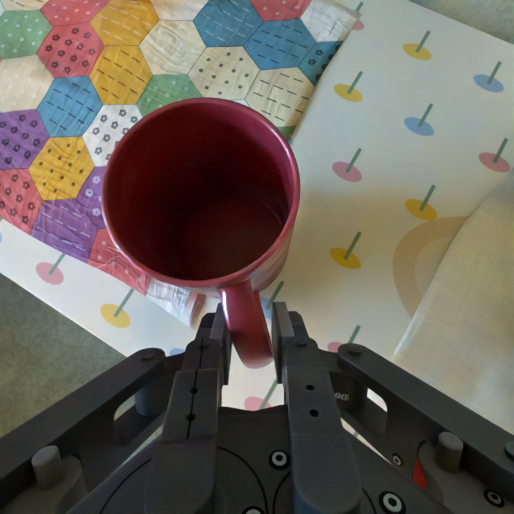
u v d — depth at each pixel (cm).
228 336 12.9
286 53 24.2
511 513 6.3
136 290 21.3
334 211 21.8
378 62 23.8
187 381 8.4
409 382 9.1
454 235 21.2
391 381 9.1
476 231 21.0
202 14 25.1
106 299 21.4
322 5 24.9
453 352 19.6
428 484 7.2
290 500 5.8
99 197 22.7
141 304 21.2
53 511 6.3
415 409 8.1
